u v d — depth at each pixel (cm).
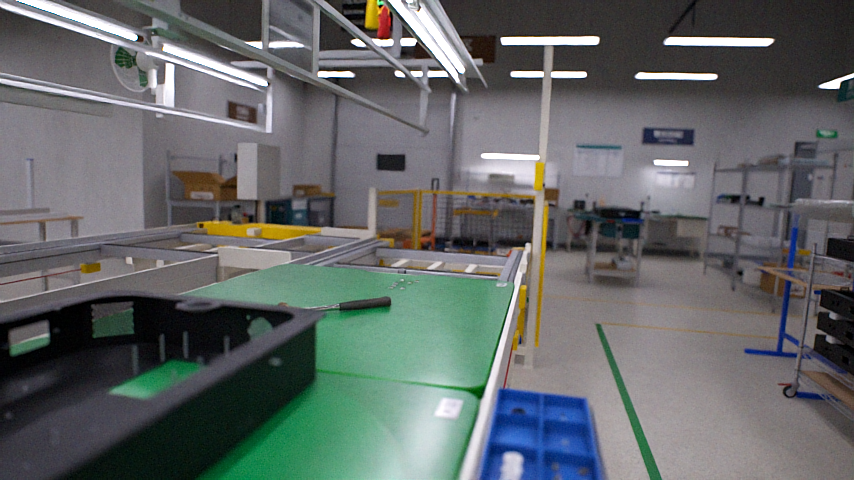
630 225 635.0
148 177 667.9
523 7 972.2
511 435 78.9
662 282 672.4
